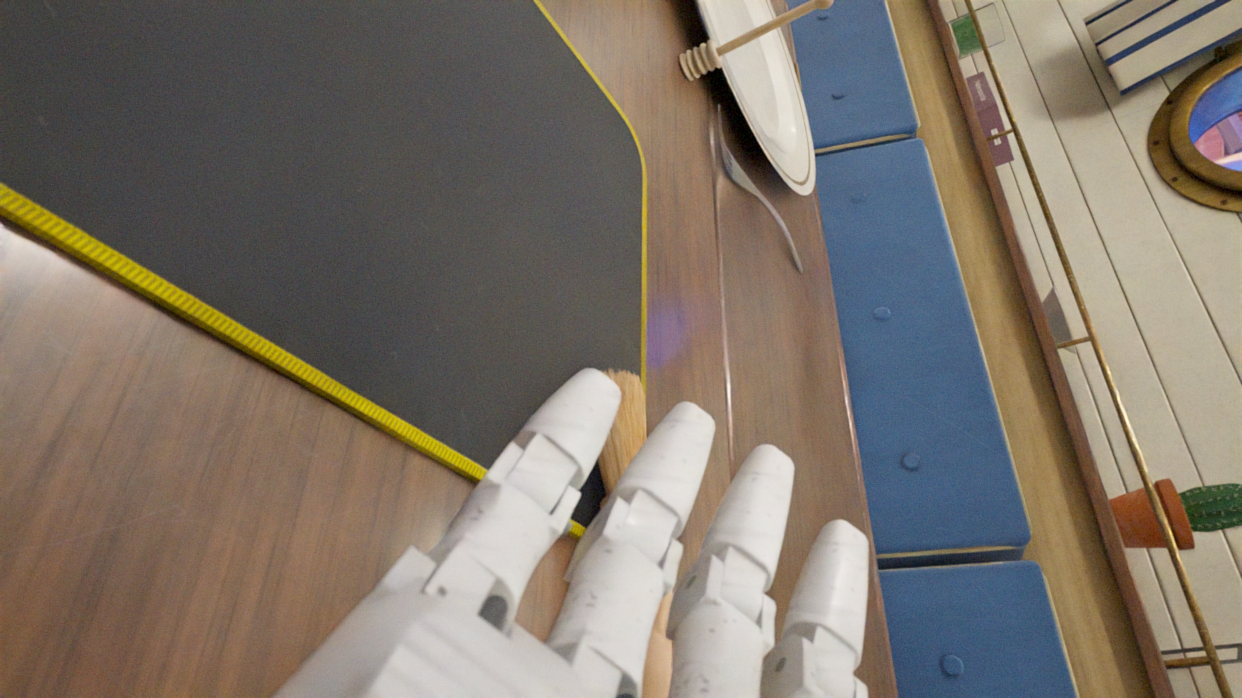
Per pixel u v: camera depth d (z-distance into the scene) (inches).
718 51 22.32
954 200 51.50
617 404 5.92
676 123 20.86
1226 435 46.22
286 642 7.16
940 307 44.31
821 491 22.86
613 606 4.44
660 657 10.97
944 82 56.85
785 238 27.71
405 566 3.53
